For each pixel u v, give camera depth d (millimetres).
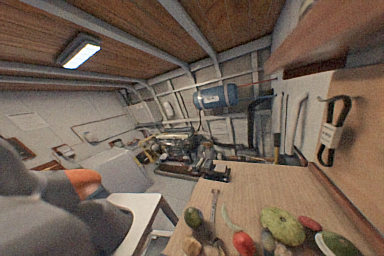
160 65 1250
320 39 107
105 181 1191
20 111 1217
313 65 314
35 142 1283
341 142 336
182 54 1075
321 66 310
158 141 1730
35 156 1274
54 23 511
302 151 634
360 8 70
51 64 834
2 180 182
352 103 287
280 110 905
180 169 1693
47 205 119
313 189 439
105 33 573
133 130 2383
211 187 547
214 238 345
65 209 364
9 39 551
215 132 1806
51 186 287
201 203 476
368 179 268
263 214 340
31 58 724
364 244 281
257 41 1024
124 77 1386
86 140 1684
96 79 1315
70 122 1551
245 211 411
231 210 424
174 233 388
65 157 1478
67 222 105
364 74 252
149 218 536
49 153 1364
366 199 278
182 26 687
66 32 572
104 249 435
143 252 836
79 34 586
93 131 1770
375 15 64
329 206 374
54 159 1394
